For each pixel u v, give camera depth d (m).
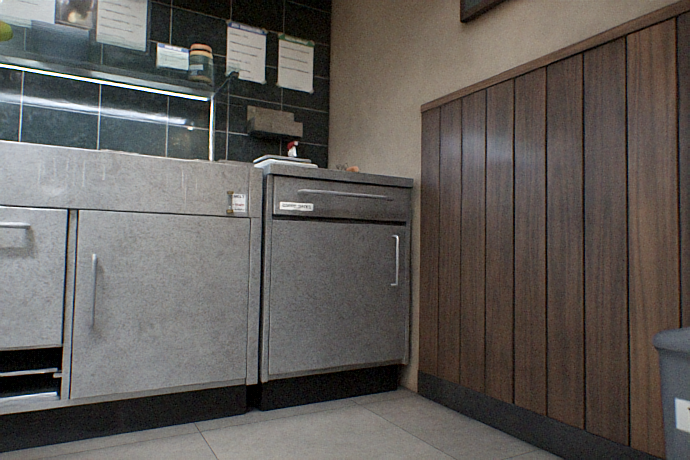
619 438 1.254
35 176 1.367
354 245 1.893
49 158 1.386
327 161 2.816
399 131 2.199
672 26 1.179
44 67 1.915
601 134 1.331
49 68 1.923
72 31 1.756
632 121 1.255
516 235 1.573
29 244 1.355
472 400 1.709
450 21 1.921
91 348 1.423
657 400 1.175
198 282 1.582
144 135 2.324
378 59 2.381
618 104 1.292
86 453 1.364
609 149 1.309
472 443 1.486
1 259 1.322
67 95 2.169
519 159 1.574
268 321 1.708
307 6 2.783
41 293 1.365
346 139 2.636
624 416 1.245
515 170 1.587
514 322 1.575
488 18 1.739
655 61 1.211
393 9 2.282
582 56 1.395
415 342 2.035
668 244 1.167
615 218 1.286
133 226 1.490
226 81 2.043
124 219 1.478
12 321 1.330
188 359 1.559
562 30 1.467
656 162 1.199
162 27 2.381
